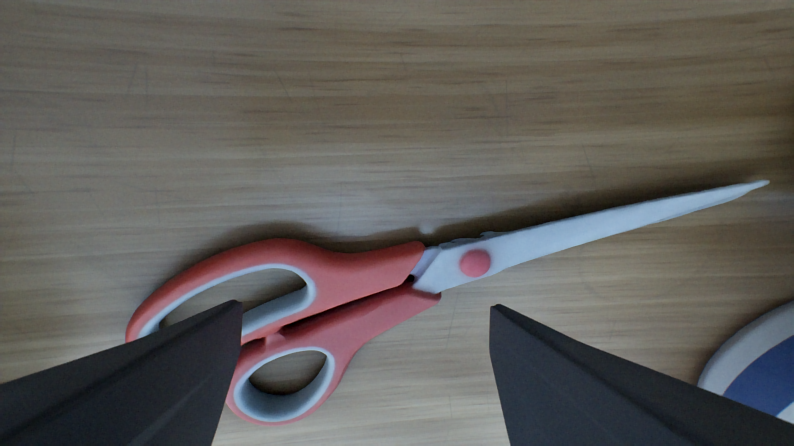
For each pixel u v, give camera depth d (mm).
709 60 124
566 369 63
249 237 134
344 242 139
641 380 55
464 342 166
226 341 84
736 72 126
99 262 133
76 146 116
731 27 120
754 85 129
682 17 118
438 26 111
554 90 123
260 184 126
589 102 125
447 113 122
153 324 132
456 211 138
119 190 123
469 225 141
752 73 127
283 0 105
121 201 125
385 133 123
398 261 132
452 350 168
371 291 136
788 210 151
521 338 78
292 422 161
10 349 144
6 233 126
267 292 145
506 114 124
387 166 128
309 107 117
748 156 140
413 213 136
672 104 129
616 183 139
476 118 124
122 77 110
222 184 125
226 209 129
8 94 110
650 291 163
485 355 171
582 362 61
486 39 114
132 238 130
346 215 134
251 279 142
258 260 126
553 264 152
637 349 177
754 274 163
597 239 149
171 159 120
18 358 146
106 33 105
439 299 142
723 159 139
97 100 112
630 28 117
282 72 112
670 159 137
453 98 120
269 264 127
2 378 149
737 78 127
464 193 135
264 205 130
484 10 111
